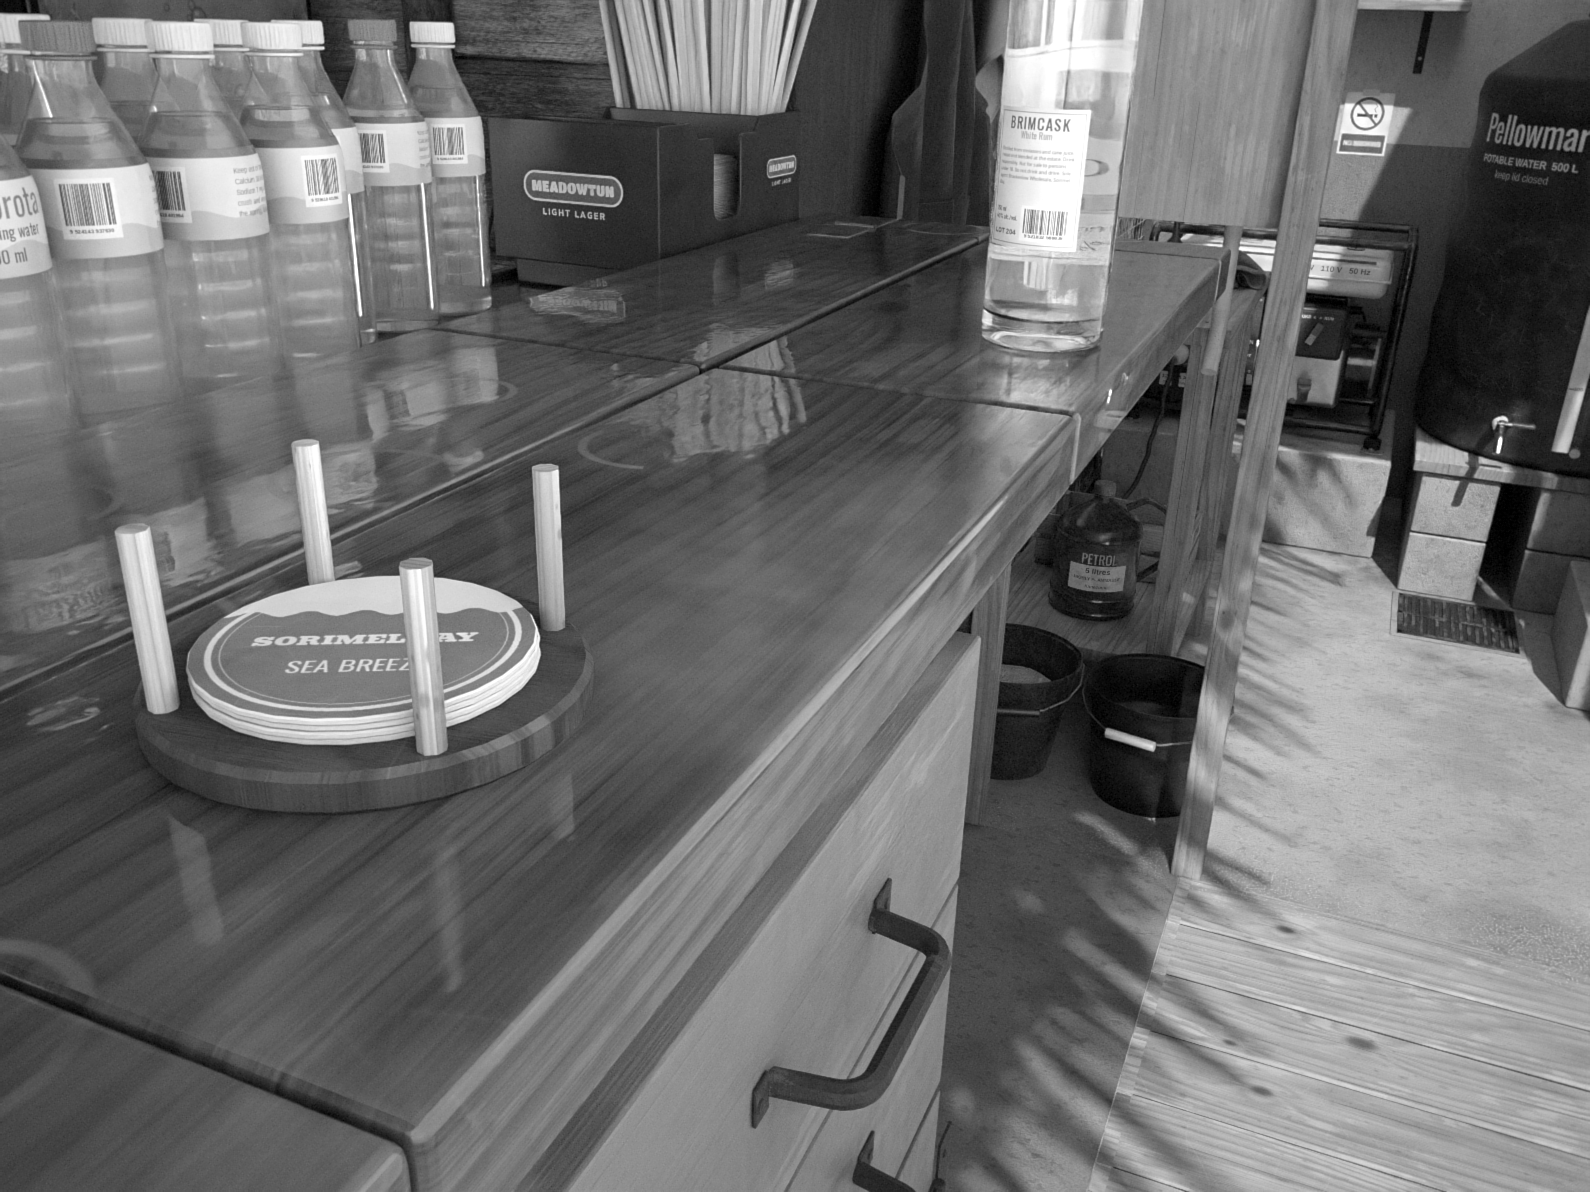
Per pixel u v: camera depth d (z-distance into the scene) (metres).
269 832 0.323
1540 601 3.408
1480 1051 1.938
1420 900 2.274
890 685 0.461
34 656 0.406
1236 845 2.413
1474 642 3.236
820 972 0.538
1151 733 2.397
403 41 2.193
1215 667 2.158
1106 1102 1.829
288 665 0.360
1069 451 0.682
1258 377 1.973
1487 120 3.318
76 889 0.300
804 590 0.468
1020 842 2.403
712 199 1.169
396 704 0.342
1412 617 3.357
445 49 2.138
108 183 0.648
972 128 1.710
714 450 0.615
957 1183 1.695
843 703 0.416
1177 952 2.127
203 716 0.350
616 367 0.753
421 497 0.553
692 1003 0.430
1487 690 3.010
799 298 0.952
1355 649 3.192
